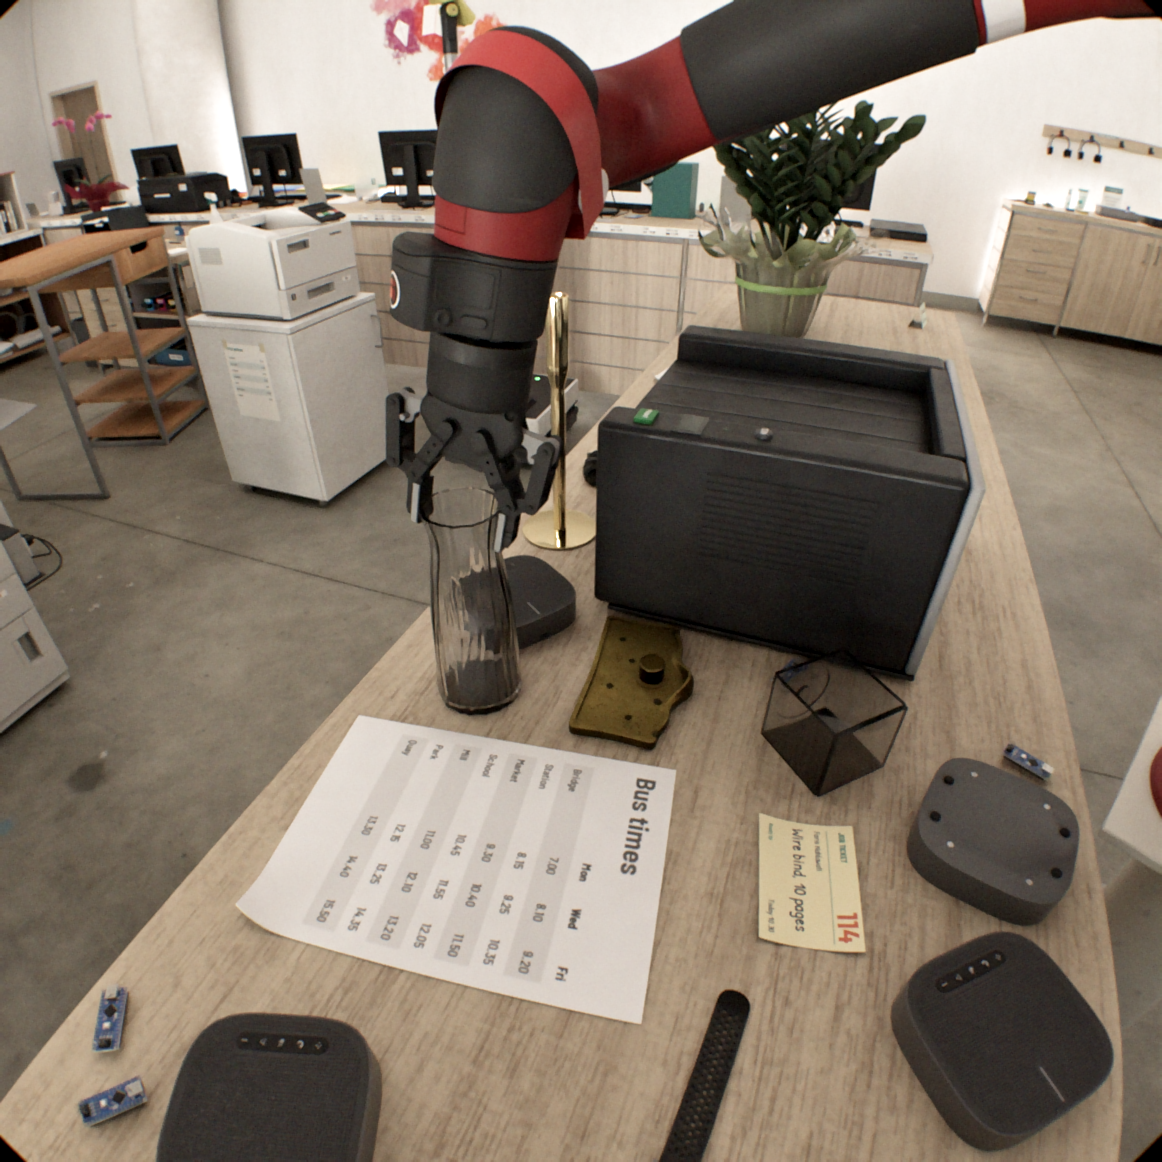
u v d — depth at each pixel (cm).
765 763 59.5
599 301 336.7
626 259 320.7
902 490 56.8
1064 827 49.7
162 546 260.6
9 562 170.6
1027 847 48.5
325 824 54.1
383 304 381.4
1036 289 498.4
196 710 190.8
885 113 513.0
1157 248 448.5
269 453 275.6
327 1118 34.7
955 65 475.5
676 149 48.4
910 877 50.3
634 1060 40.4
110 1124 35.3
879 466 56.8
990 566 84.3
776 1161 35.5
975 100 483.8
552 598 73.5
